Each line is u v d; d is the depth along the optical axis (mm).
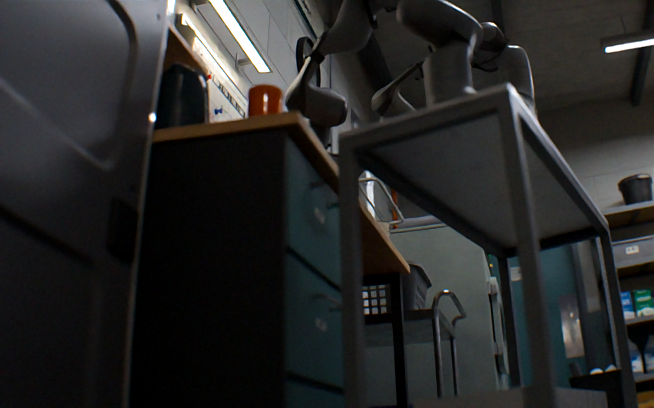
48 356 808
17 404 714
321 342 1262
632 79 5389
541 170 1581
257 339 1081
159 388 1059
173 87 1514
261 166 1278
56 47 993
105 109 1114
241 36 2273
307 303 1230
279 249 1172
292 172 1298
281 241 1180
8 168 812
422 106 5557
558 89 5441
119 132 1139
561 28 4718
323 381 1222
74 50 1045
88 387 874
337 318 1406
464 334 2898
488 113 1260
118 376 950
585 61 5102
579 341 4641
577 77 5309
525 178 1148
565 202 1785
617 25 4717
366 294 2834
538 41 4842
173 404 1037
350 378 1096
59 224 902
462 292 3017
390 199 2795
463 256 3118
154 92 1315
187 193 1280
